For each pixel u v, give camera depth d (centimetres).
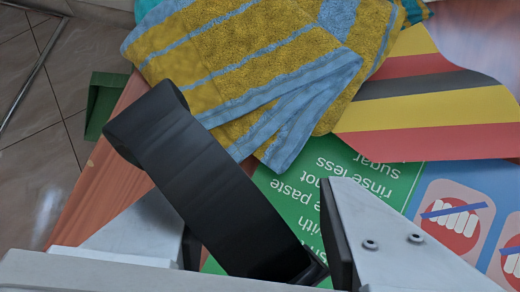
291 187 39.0
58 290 7.4
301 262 11.1
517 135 34.5
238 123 41.6
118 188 45.0
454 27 41.2
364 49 39.7
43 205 127.7
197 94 43.6
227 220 10.4
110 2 139.4
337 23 41.1
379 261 9.0
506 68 38.2
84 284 7.5
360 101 38.6
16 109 146.3
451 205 34.8
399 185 36.6
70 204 46.0
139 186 44.4
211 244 10.4
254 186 10.4
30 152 137.8
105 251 10.0
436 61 40.2
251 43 42.0
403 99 37.3
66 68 148.9
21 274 7.9
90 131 133.6
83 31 154.1
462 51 40.0
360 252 9.3
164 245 10.4
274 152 39.1
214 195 10.5
